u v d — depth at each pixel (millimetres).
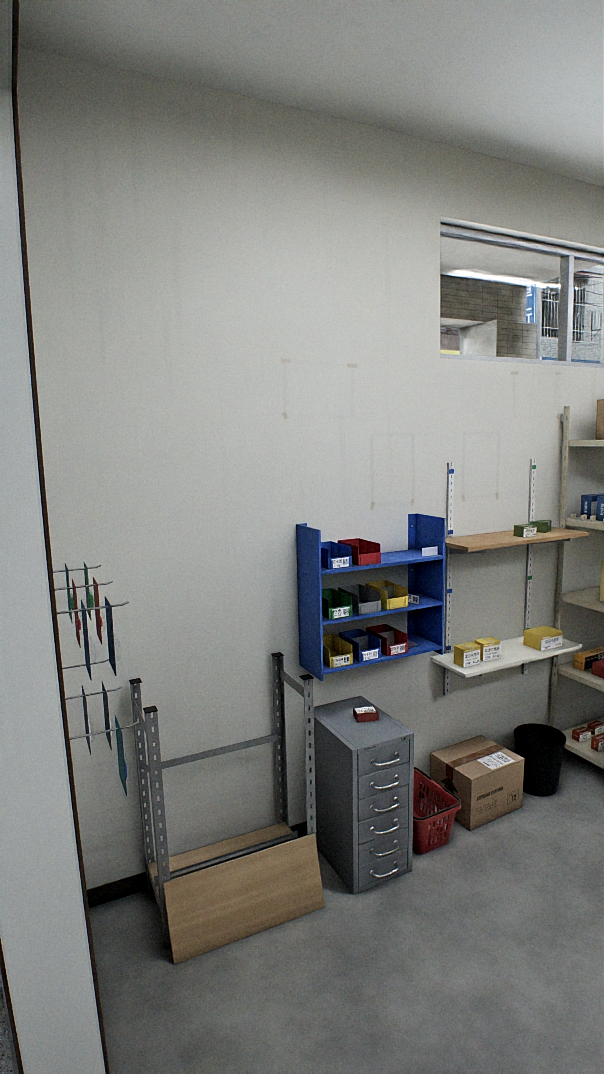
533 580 3055
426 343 2575
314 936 2094
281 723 2472
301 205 2245
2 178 725
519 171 2676
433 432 2654
